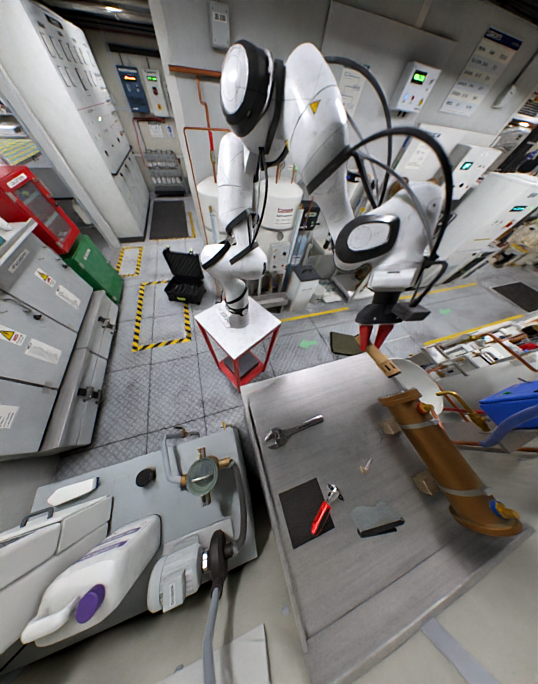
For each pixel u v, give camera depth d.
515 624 0.262
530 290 2.799
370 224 0.283
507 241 3.340
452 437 0.607
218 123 0.956
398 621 0.308
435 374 1.244
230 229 0.461
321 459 0.501
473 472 0.397
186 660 0.360
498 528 0.341
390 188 1.529
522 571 0.323
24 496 0.905
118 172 2.075
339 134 0.273
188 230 3.025
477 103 1.182
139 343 1.670
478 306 2.428
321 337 1.884
